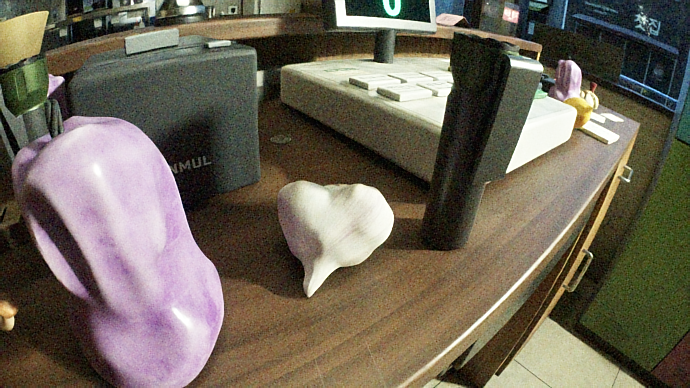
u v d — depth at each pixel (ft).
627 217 4.111
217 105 0.724
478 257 0.740
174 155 0.707
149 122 0.632
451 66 0.593
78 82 0.488
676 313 2.506
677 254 2.479
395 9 1.522
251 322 0.545
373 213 0.598
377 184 0.990
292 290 0.622
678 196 2.395
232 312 0.558
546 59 4.545
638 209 3.688
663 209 2.577
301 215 0.586
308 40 2.033
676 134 2.283
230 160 0.813
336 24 1.350
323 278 0.612
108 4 14.286
